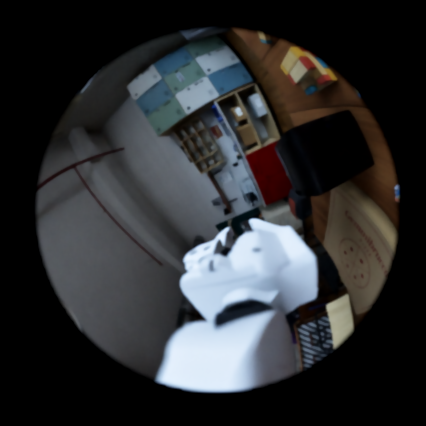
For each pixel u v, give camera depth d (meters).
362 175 0.160
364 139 0.111
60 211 1.066
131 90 1.393
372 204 0.145
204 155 2.525
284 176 2.149
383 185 0.108
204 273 0.051
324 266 1.569
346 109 0.119
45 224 0.758
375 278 0.120
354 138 0.118
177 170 2.701
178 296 2.561
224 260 0.052
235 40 0.876
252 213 3.232
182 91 1.502
